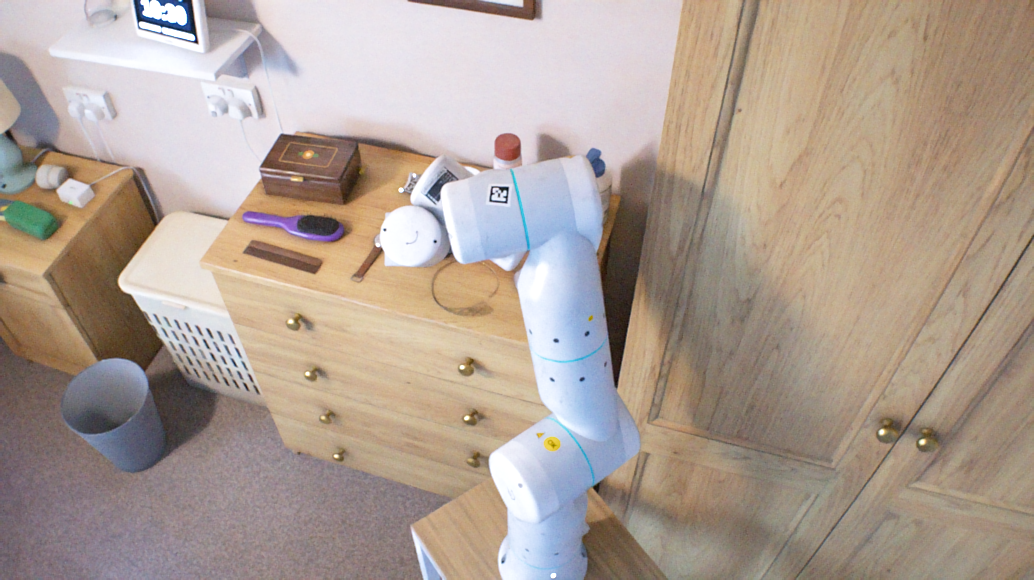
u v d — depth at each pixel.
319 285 1.617
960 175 0.849
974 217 0.879
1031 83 0.743
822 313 1.072
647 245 1.069
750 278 1.066
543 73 1.631
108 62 1.690
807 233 0.980
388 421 1.946
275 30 1.752
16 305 2.202
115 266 2.265
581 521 1.231
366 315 1.634
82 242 2.105
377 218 1.739
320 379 1.895
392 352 1.707
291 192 1.768
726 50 0.824
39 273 1.965
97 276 2.197
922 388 1.106
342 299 1.596
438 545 1.461
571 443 1.122
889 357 1.093
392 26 1.654
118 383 2.268
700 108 0.887
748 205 0.977
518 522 1.219
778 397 1.233
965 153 0.827
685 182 0.971
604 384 1.077
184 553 2.124
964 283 0.946
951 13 0.722
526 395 1.673
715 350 1.196
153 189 2.336
